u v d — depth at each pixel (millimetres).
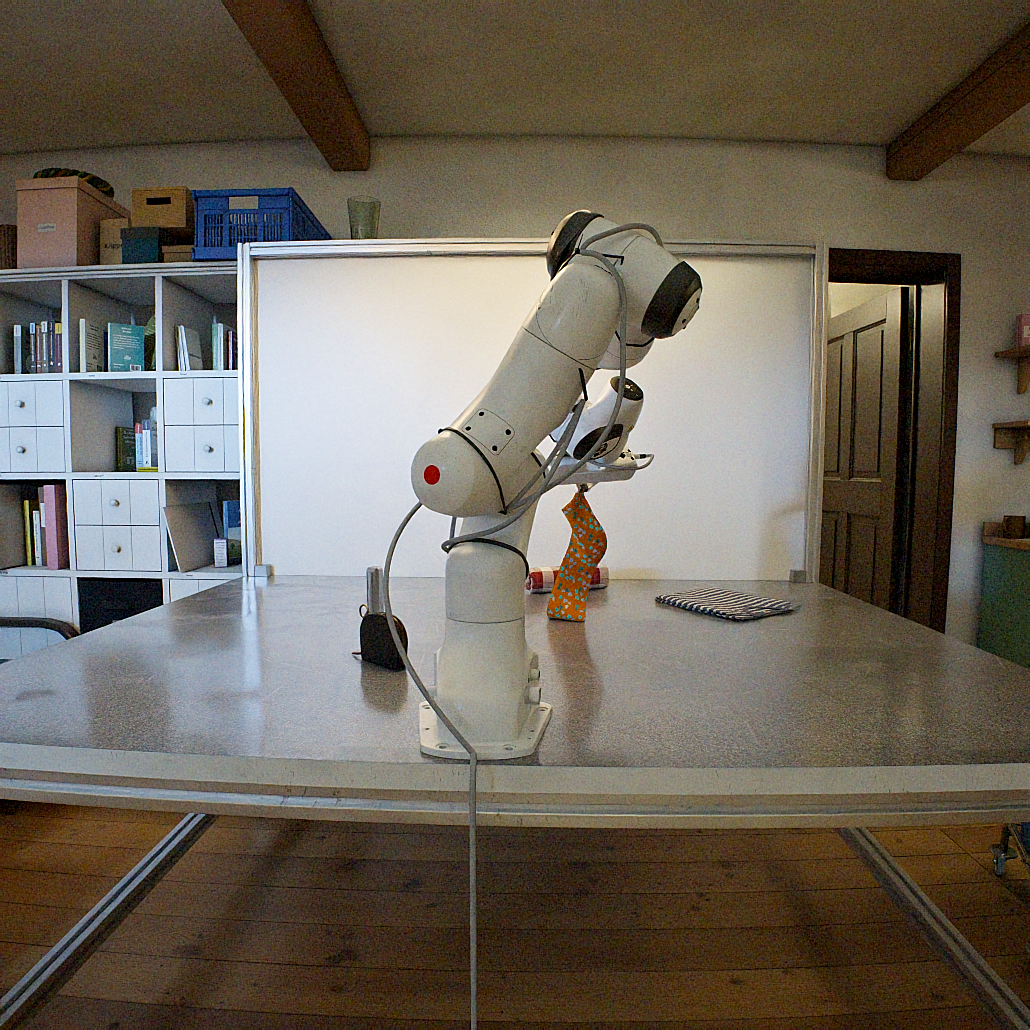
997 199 2564
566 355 776
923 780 728
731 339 1960
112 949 1439
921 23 1789
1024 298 2596
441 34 1925
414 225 2593
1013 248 2580
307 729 835
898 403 2886
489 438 782
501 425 788
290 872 1778
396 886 1730
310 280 1983
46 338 2209
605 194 2578
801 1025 1257
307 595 1729
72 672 1039
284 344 2001
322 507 2037
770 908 1633
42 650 1160
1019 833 1601
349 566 2050
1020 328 2518
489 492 794
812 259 1920
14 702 894
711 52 1993
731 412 1977
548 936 1540
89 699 918
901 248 2585
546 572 1783
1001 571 2553
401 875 1780
